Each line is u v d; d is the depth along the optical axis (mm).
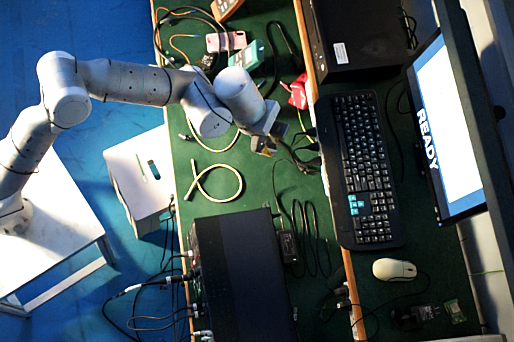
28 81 2864
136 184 2276
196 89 1543
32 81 2864
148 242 2668
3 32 2930
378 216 1572
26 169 1472
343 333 1894
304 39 1740
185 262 1945
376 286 1554
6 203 1529
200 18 2173
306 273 1942
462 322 1533
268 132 1571
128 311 2587
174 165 2031
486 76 1473
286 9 2197
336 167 1621
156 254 2655
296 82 2094
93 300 2597
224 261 1641
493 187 786
